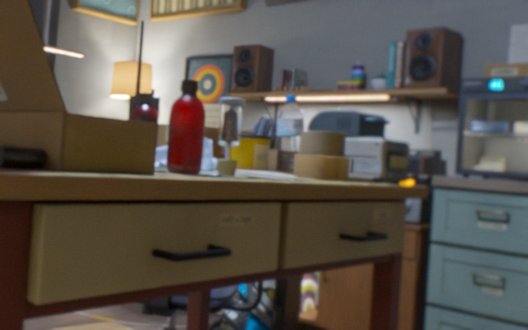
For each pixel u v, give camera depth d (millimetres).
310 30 3525
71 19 4130
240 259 881
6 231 631
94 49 4279
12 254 637
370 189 1128
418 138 3054
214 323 2794
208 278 833
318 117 1344
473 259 2350
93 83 4286
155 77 4408
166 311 1899
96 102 4312
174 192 760
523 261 2231
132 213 729
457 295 2385
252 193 873
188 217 799
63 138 688
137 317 3291
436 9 3027
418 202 2642
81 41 4197
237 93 3603
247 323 2505
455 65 2870
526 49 2736
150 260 753
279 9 3685
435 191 2464
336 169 1183
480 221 2345
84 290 683
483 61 2861
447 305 2408
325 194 1016
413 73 2879
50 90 692
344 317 2813
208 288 870
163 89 4343
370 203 1158
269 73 3635
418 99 3054
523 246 2233
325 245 1048
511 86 2447
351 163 1277
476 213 2356
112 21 4382
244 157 1321
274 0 3670
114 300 745
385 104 3185
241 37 3877
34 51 682
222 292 1960
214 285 879
